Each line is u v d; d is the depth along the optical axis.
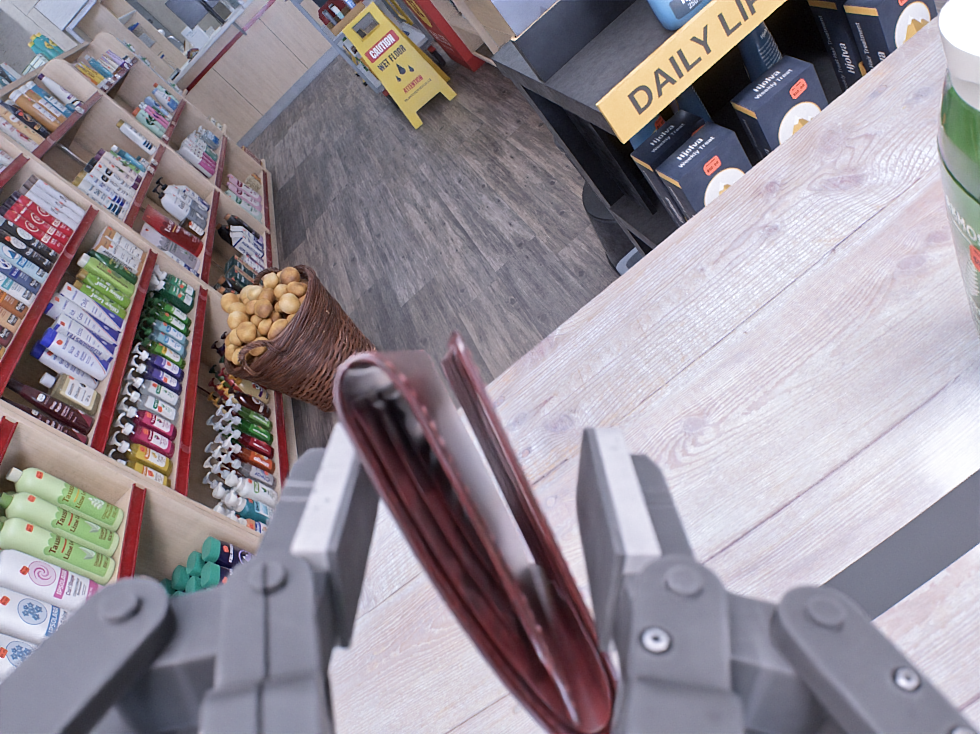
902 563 0.307
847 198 0.454
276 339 1.989
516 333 1.920
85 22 5.925
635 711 0.065
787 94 0.623
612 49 0.622
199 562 1.618
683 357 0.469
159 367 2.026
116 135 3.208
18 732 0.064
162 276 2.407
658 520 0.107
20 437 1.341
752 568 0.354
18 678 0.070
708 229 0.526
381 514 0.581
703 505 0.395
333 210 3.560
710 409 0.430
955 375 0.340
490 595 0.130
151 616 0.080
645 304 0.524
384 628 0.501
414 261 2.591
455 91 3.437
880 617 0.301
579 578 0.420
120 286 2.090
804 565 0.338
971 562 0.288
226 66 5.889
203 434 2.370
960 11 0.193
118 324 1.926
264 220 3.882
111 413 1.604
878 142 0.464
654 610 0.084
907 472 0.330
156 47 7.216
